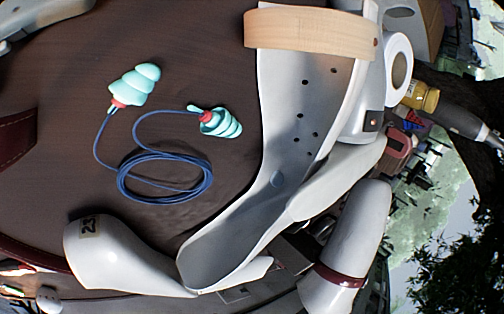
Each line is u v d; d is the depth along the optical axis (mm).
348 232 299
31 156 93
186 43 114
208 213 262
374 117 173
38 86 69
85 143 121
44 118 87
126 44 91
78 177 132
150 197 193
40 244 130
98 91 104
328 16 66
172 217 230
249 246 244
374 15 65
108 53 88
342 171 175
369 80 151
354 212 310
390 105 244
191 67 131
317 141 216
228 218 278
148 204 197
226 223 277
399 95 243
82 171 132
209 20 106
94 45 77
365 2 55
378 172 654
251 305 1083
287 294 1394
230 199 267
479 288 1517
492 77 5270
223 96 165
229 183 245
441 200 11182
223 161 216
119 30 79
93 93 102
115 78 105
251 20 86
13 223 96
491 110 860
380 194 299
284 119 209
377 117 174
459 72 3331
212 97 160
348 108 127
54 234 140
